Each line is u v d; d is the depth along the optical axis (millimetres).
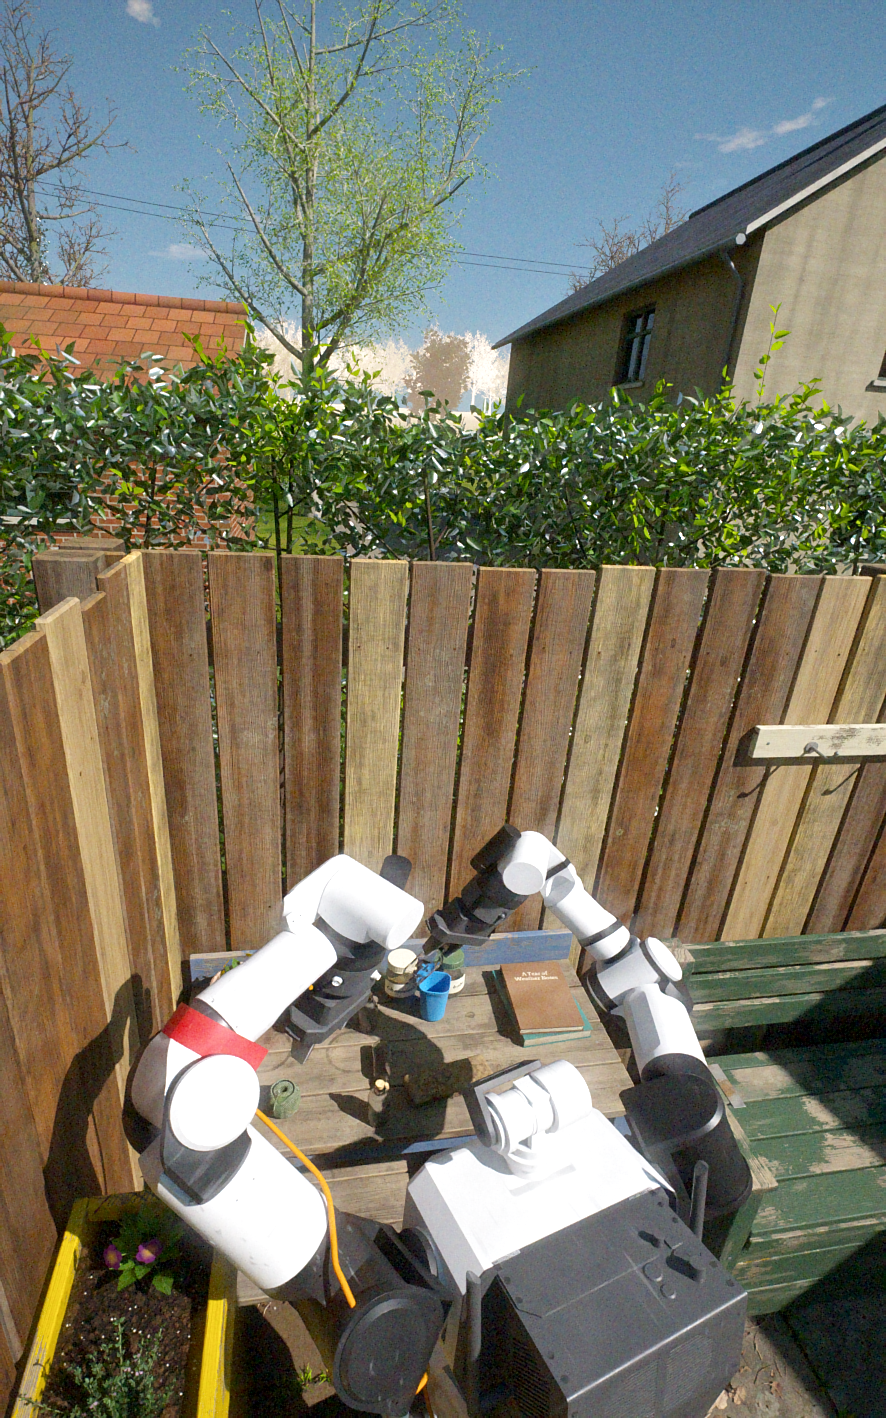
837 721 1618
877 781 1713
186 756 1373
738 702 1550
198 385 2348
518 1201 743
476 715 1448
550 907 1133
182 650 1288
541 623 1392
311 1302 655
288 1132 1248
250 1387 1495
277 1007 689
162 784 1364
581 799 1583
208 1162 596
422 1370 633
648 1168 793
